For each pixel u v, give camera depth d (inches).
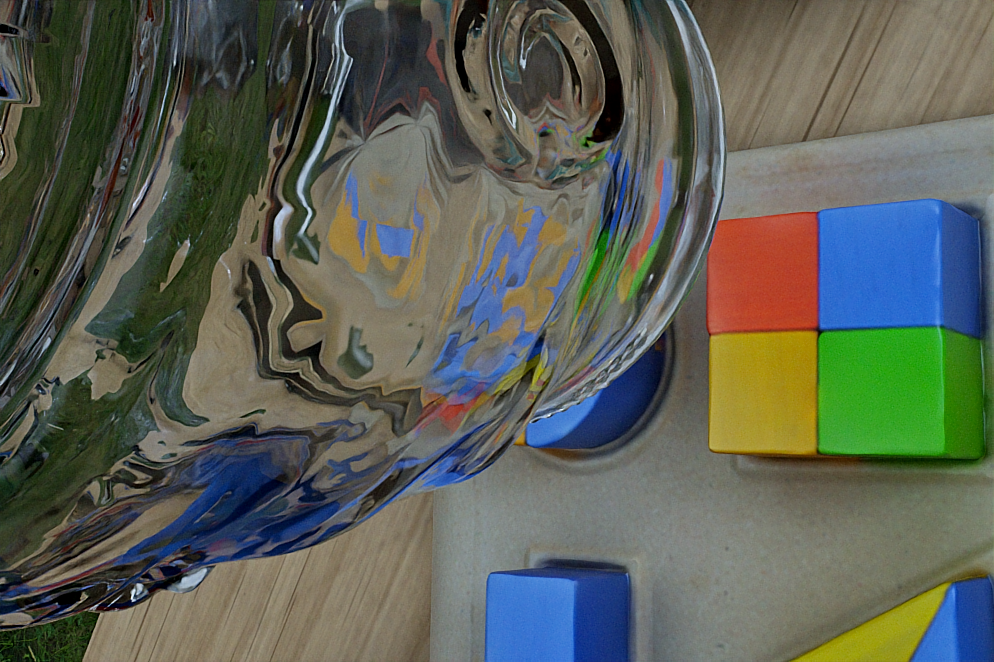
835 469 11.11
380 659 15.15
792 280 10.56
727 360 10.82
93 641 18.97
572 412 11.65
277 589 16.46
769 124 12.45
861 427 10.06
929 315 9.86
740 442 10.66
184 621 17.63
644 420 12.34
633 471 12.35
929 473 10.64
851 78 11.94
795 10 12.40
